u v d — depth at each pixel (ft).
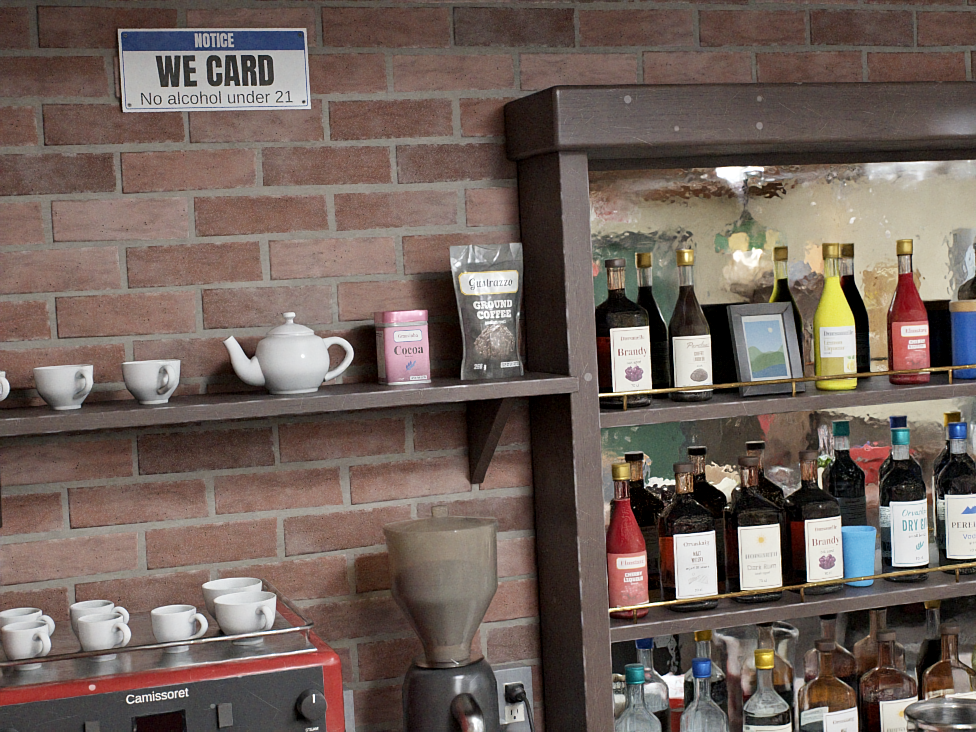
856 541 9.227
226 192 8.469
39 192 8.157
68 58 8.186
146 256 8.340
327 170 8.631
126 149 8.297
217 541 8.513
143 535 8.393
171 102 8.333
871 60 9.664
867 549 9.229
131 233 8.313
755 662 9.070
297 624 7.716
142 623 7.890
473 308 8.423
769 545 8.969
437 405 8.880
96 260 8.262
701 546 8.828
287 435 8.610
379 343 8.441
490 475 8.979
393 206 8.757
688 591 8.820
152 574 8.415
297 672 7.026
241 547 8.555
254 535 8.576
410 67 8.760
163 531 8.420
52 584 8.254
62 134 8.184
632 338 8.671
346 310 8.689
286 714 7.017
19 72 8.112
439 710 8.073
